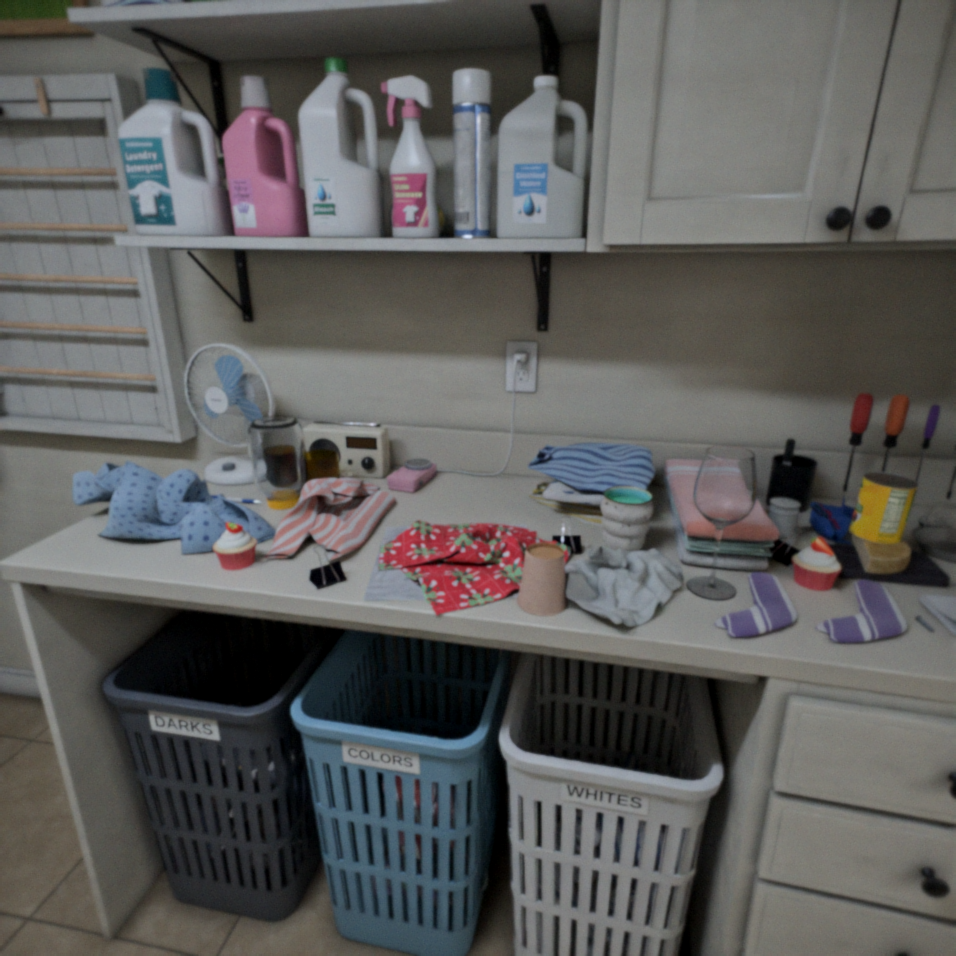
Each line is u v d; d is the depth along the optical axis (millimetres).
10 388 1786
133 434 1684
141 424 1736
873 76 899
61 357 1717
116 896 1449
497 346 1467
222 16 1112
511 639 962
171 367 1604
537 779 1145
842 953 1000
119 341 1663
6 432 1853
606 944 1330
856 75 902
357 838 1307
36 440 1841
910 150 917
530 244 1122
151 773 1468
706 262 1318
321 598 1015
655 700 1560
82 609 1281
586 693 1595
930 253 1234
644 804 1110
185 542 1153
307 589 1040
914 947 968
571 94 1270
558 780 1135
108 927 1435
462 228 1185
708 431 1431
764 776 950
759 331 1340
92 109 1420
